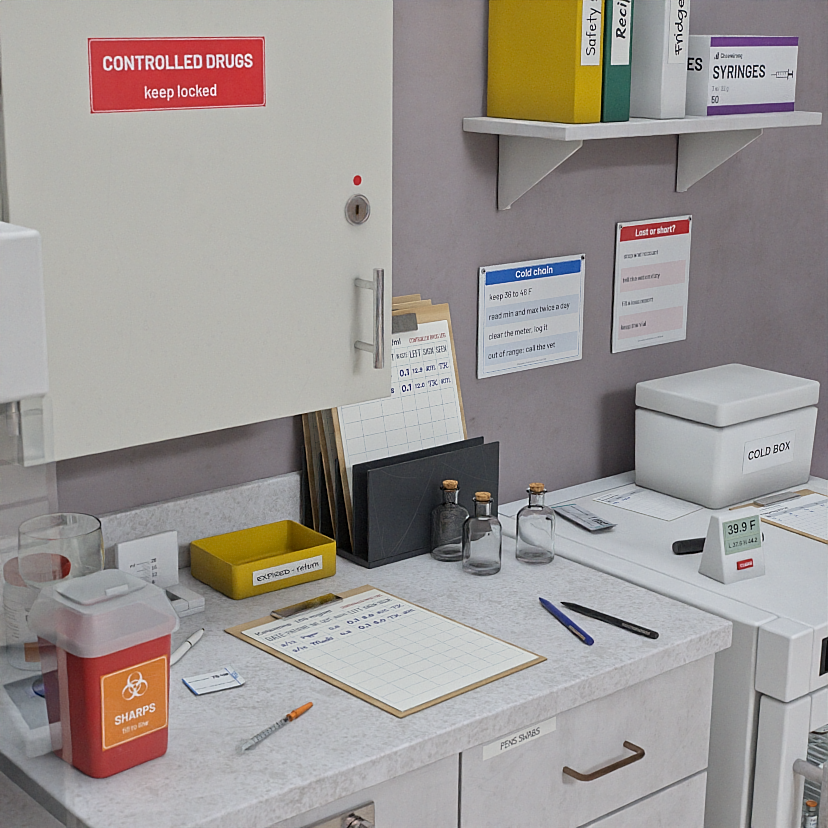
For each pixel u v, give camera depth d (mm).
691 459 2246
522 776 1623
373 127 1666
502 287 2200
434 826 1552
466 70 2085
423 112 2052
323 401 1698
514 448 2292
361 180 1670
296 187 1617
